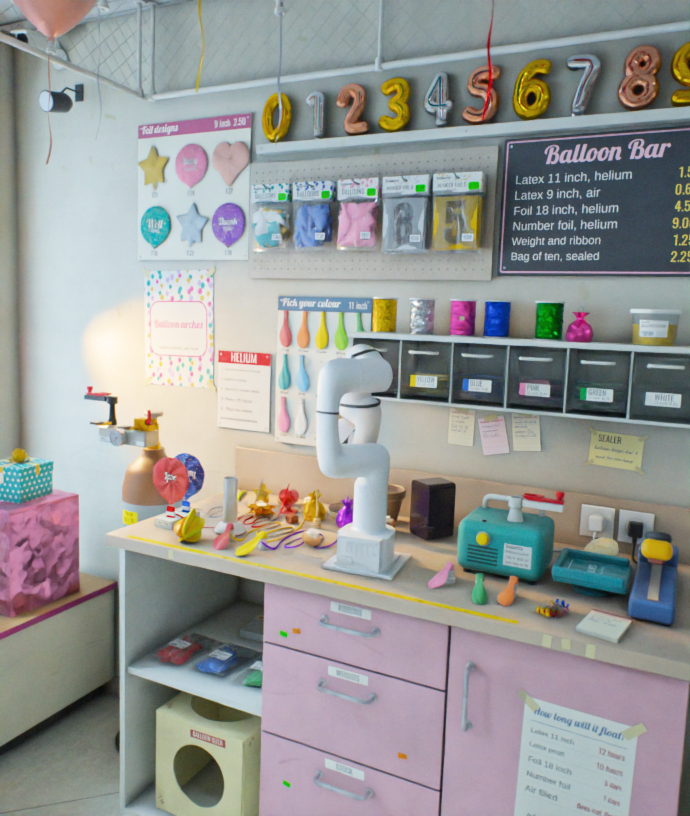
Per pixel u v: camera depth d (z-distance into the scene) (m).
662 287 1.755
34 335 2.756
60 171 2.623
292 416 2.254
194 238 2.359
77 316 2.646
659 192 1.727
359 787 1.585
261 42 2.200
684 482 1.769
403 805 1.539
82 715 2.572
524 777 1.411
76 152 2.580
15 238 2.746
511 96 1.878
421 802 1.519
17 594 2.324
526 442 1.935
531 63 1.813
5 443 2.780
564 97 1.819
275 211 2.136
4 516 2.283
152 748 2.040
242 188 2.266
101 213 2.551
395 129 1.996
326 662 1.596
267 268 2.259
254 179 2.232
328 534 1.899
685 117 1.666
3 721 2.257
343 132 2.102
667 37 1.704
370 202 2.000
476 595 1.483
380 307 1.968
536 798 1.403
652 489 1.804
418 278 2.017
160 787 1.940
